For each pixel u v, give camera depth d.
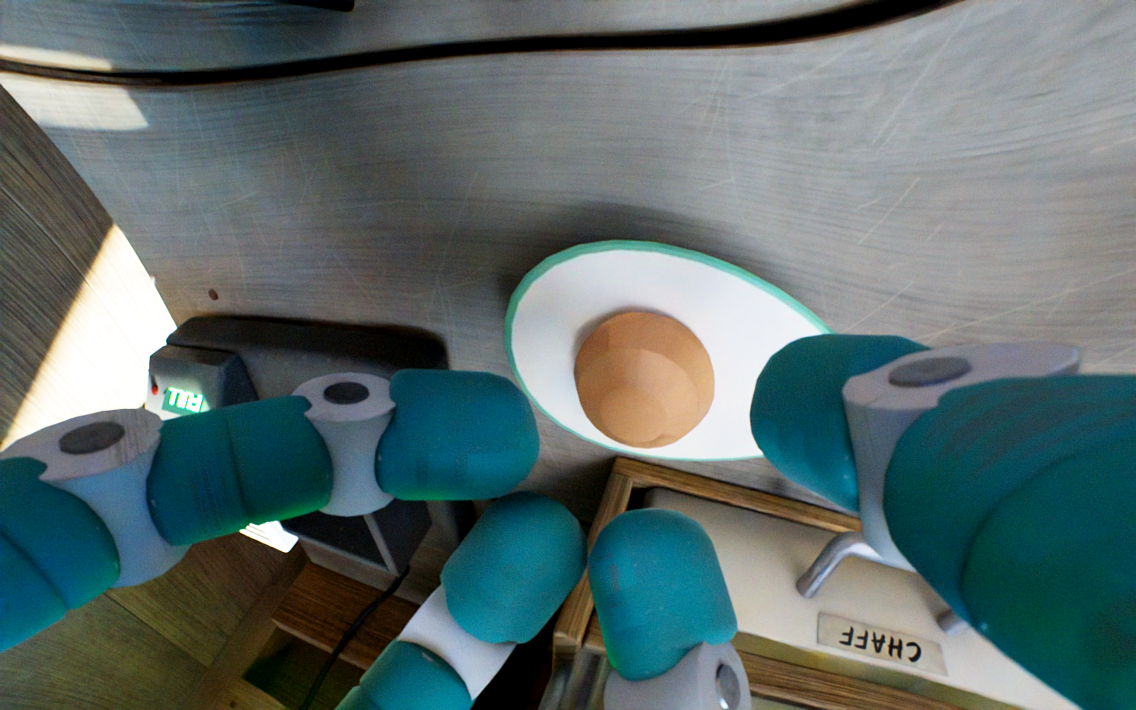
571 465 0.215
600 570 0.069
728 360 0.117
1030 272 0.095
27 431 0.235
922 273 0.102
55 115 0.168
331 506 0.067
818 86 0.086
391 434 0.064
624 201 0.123
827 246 0.108
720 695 0.056
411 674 0.070
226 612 0.429
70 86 0.156
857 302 0.115
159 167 0.167
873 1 0.079
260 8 0.114
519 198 0.134
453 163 0.132
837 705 0.122
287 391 0.202
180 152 0.158
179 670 0.379
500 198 0.136
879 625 0.138
